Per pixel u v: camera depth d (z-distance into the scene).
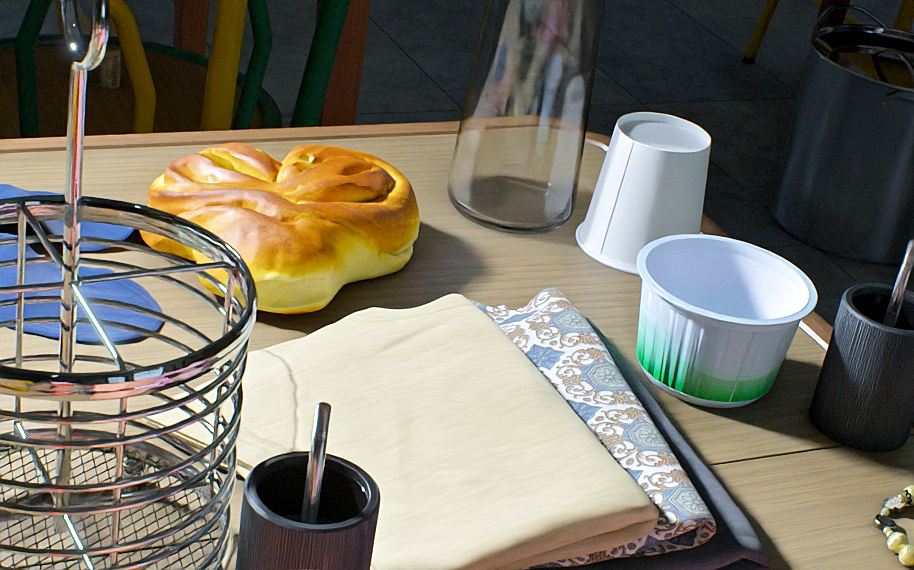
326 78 1.675
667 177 0.960
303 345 0.829
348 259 0.891
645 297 0.857
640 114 1.000
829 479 0.818
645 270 0.854
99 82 1.842
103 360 0.701
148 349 0.828
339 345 0.816
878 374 0.825
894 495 0.814
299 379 0.786
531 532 0.686
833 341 0.844
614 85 3.407
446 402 0.770
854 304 0.851
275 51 3.285
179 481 0.736
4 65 1.862
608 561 0.719
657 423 0.809
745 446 0.833
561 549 0.700
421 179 1.051
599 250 0.989
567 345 0.838
